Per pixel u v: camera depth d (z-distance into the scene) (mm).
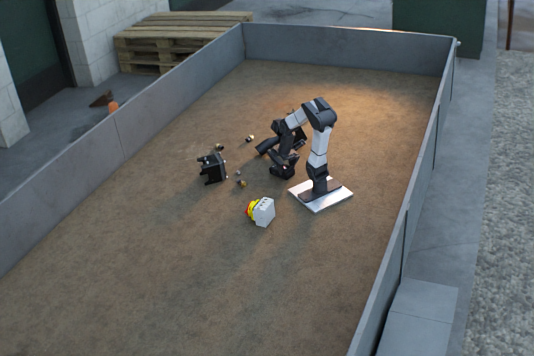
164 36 4601
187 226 2089
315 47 3355
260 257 1898
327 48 3324
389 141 2507
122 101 4486
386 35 3103
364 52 3232
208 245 1979
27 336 1633
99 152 2367
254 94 3100
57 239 2082
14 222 1929
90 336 1627
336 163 2383
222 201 2213
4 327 1671
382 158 2384
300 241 1953
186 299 1748
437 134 2296
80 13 4466
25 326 1673
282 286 1764
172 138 2729
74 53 4707
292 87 3137
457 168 3153
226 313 1680
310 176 2125
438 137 2477
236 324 1637
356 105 2862
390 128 2614
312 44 3351
